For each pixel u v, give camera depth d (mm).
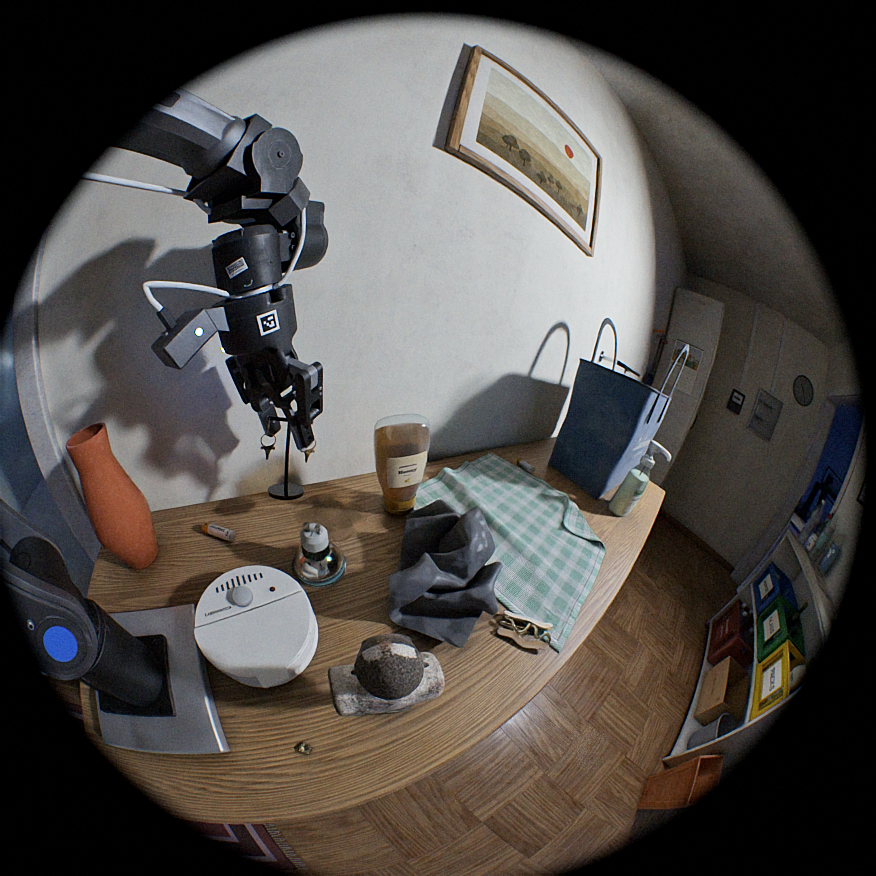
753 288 615
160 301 158
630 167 345
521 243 373
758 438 1010
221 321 141
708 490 1527
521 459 552
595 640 914
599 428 454
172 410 227
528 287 439
